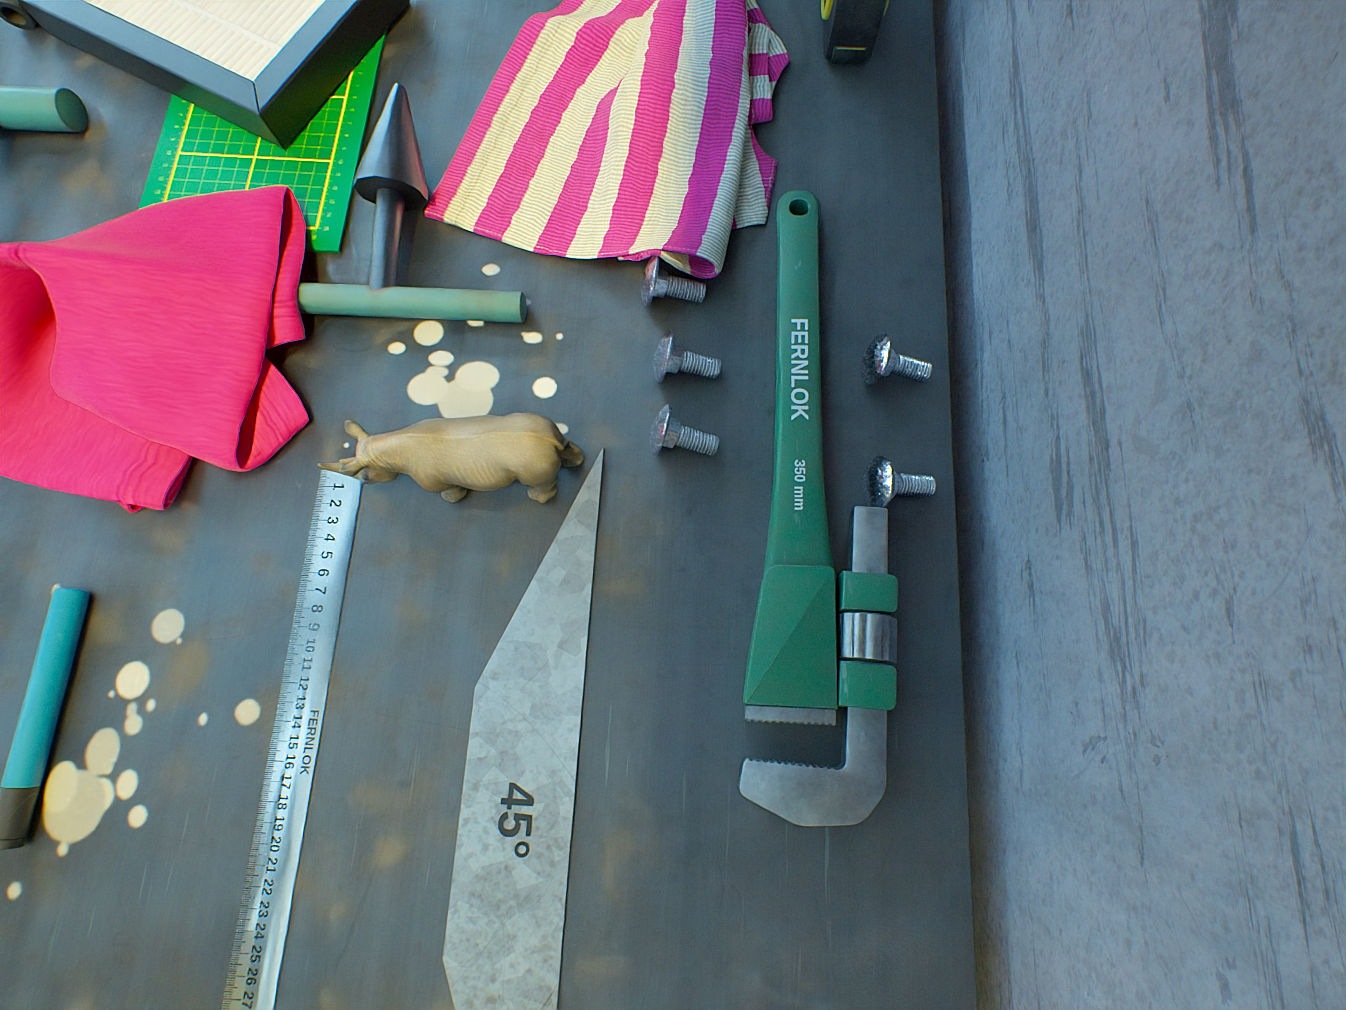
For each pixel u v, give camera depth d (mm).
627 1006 340
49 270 379
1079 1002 291
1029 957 333
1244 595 215
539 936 346
